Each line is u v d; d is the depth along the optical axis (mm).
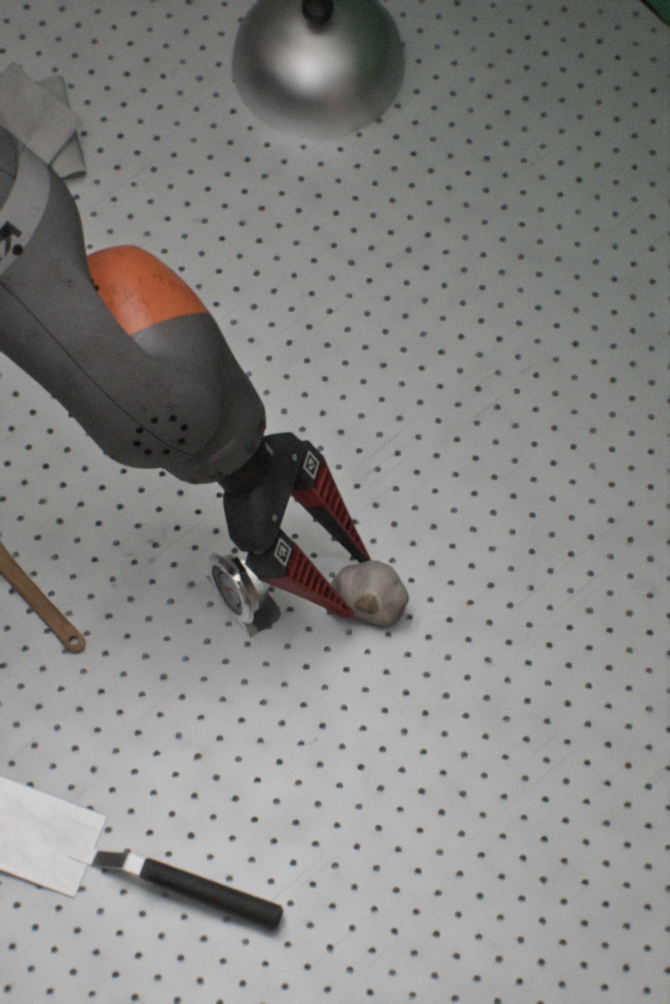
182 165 2424
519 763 2181
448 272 2377
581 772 2178
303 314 2359
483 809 2164
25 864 2135
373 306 2362
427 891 2135
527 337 2350
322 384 2329
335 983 2103
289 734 2191
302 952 2113
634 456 2301
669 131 2442
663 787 2173
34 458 2297
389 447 2303
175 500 2281
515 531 2270
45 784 2172
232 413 2003
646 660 2220
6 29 2486
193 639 2226
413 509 2289
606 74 2468
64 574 2251
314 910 2128
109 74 2465
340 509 2194
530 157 2429
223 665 2217
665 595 2245
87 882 2137
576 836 2155
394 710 2200
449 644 2226
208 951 2113
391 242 2390
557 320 2357
